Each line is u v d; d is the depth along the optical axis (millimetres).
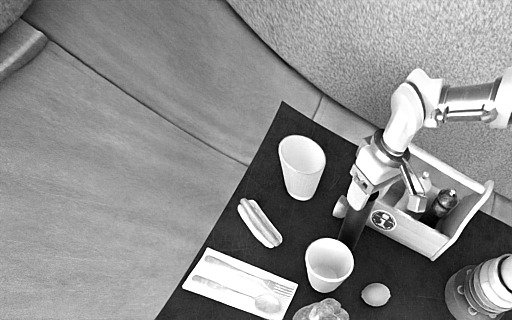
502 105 367
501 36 973
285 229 700
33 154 872
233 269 625
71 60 961
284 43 1147
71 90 939
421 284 788
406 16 987
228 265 625
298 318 552
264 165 727
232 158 1035
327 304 567
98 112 940
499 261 668
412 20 988
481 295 693
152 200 912
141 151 942
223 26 1146
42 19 970
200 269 608
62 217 844
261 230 650
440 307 788
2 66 914
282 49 1164
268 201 705
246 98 1113
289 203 722
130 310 818
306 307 567
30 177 855
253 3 1118
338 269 688
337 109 1243
